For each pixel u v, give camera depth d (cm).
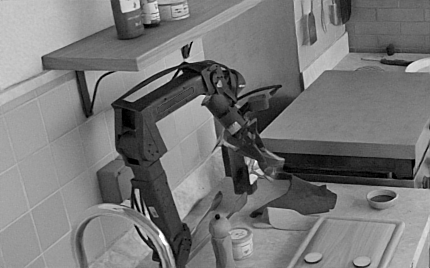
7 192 140.6
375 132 224.3
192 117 209.9
